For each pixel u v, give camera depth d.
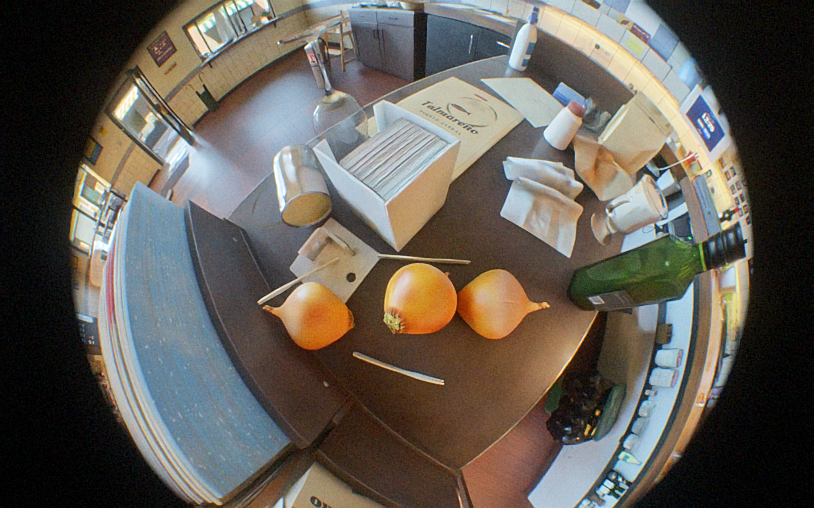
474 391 0.225
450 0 0.905
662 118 0.150
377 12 1.082
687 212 0.427
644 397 0.390
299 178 0.234
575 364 1.034
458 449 0.197
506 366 0.233
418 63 1.519
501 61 0.465
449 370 0.235
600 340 1.015
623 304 0.159
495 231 0.287
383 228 0.226
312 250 0.256
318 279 0.266
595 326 1.102
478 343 0.244
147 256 0.074
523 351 0.238
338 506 0.056
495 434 0.202
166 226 0.112
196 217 0.162
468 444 0.199
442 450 0.197
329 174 0.210
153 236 0.088
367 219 0.254
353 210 0.280
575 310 0.250
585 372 0.759
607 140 0.316
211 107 1.940
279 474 0.091
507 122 0.350
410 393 0.227
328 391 0.177
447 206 0.299
